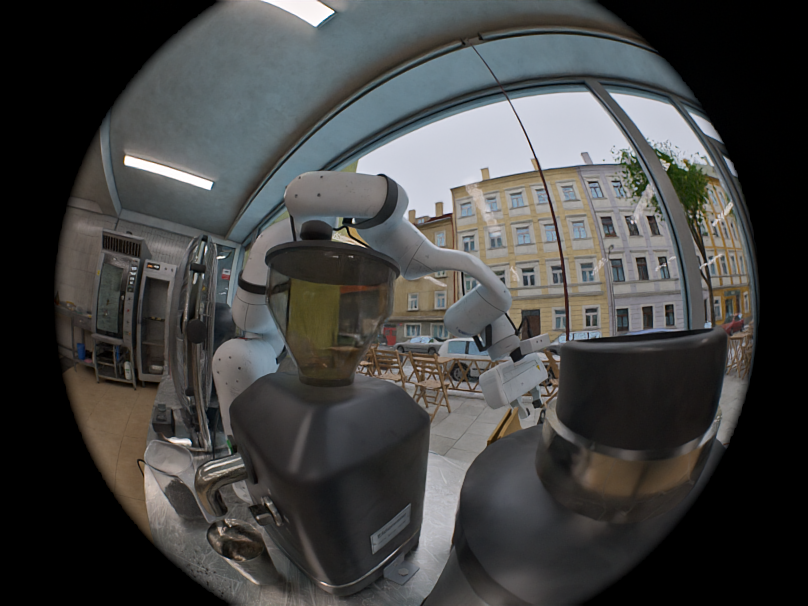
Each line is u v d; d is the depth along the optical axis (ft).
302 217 0.912
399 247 1.189
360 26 1.553
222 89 1.967
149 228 5.559
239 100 2.563
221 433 1.188
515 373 1.232
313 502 0.305
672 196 0.961
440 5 1.050
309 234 0.689
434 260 1.185
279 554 0.349
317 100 3.356
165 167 3.235
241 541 0.270
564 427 0.205
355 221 1.183
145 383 4.414
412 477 0.601
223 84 1.840
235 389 0.798
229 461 0.361
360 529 0.366
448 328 1.372
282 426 0.431
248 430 0.445
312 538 0.271
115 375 2.498
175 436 0.783
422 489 0.658
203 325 0.836
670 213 1.039
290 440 0.393
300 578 0.241
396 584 0.314
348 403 0.555
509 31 1.206
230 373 0.792
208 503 0.221
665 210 1.121
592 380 0.176
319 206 0.888
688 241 0.864
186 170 4.054
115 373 2.601
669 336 0.193
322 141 4.244
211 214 7.451
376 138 4.160
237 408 0.546
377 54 2.308
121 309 3.230
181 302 1.559
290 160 4.742
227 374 0.785
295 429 0.419
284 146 4.701
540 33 0.998
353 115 3.542
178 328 1.497
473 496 0.216
